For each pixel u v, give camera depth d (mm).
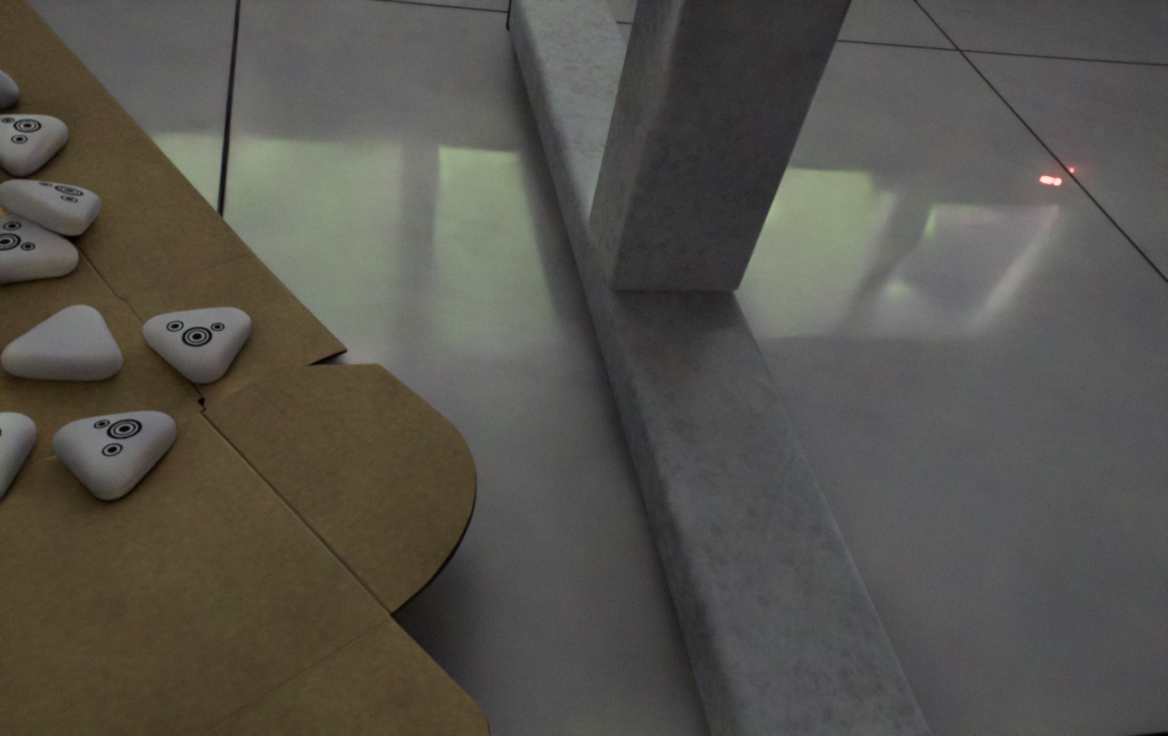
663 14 386
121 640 323
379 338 480
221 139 569
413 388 461
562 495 433
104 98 570
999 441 512
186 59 621
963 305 593
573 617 391
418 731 295
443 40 702
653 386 428
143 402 421
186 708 303
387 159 587
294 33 669
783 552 377
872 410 511
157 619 330
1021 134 768
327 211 542
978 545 459
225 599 338
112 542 357
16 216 470
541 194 592
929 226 649
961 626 424
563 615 390
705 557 368
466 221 559
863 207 650
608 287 473
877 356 543
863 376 529
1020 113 794
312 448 396
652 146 410
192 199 522
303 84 627
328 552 357
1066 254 655
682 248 456
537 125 613
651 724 365
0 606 332
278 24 673
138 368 434
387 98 634
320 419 407
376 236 535
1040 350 575
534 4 669
